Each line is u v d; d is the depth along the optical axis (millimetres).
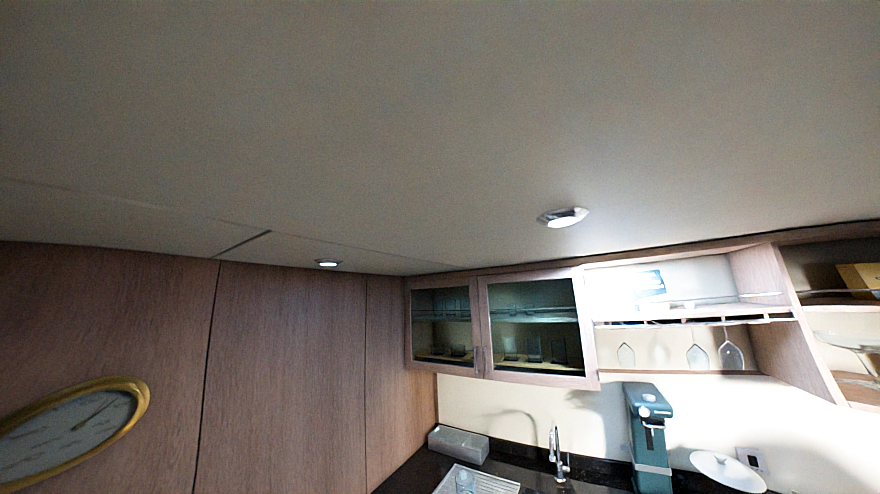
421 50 105
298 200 262
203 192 222
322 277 868
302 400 712
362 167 205
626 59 110
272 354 665
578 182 255
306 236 413
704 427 747
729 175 240
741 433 692
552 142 182
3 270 323
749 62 106
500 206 319
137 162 160
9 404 316
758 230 576
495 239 516
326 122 147
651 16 88
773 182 260
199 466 459
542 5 87
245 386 583
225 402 534
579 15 90
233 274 612
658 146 187
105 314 388
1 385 314
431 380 1361
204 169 182
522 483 867
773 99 130
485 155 198
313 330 798
